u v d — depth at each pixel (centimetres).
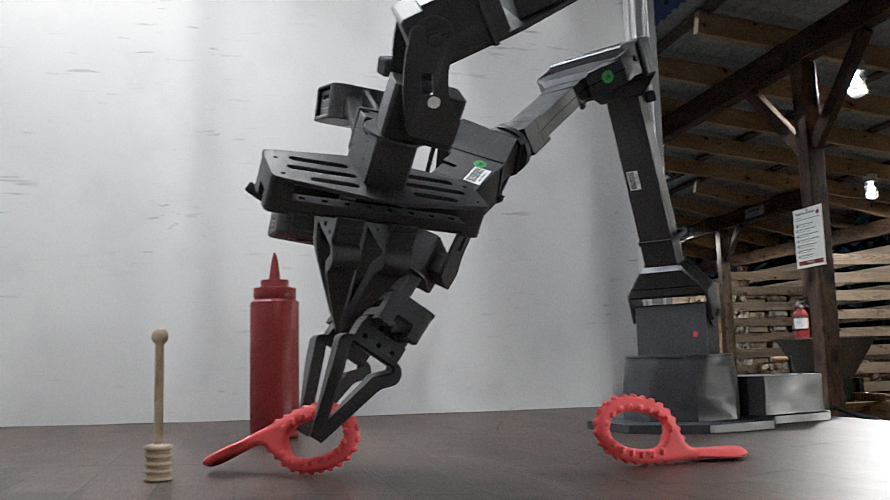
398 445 82.7
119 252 124.1
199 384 123.4
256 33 133.8
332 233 53.2
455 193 57.5
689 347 94.5
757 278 805.6
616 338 141.3
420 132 50.6
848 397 416.8
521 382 136.2
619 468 61.5
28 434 102.9
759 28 415.8
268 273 129.0
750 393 96.5
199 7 131.7
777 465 60.1
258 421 91.2
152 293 124.5
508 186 140.5
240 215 129.3
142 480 60.3
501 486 54.4
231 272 127.7
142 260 124.9
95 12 127.9
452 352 134.4
